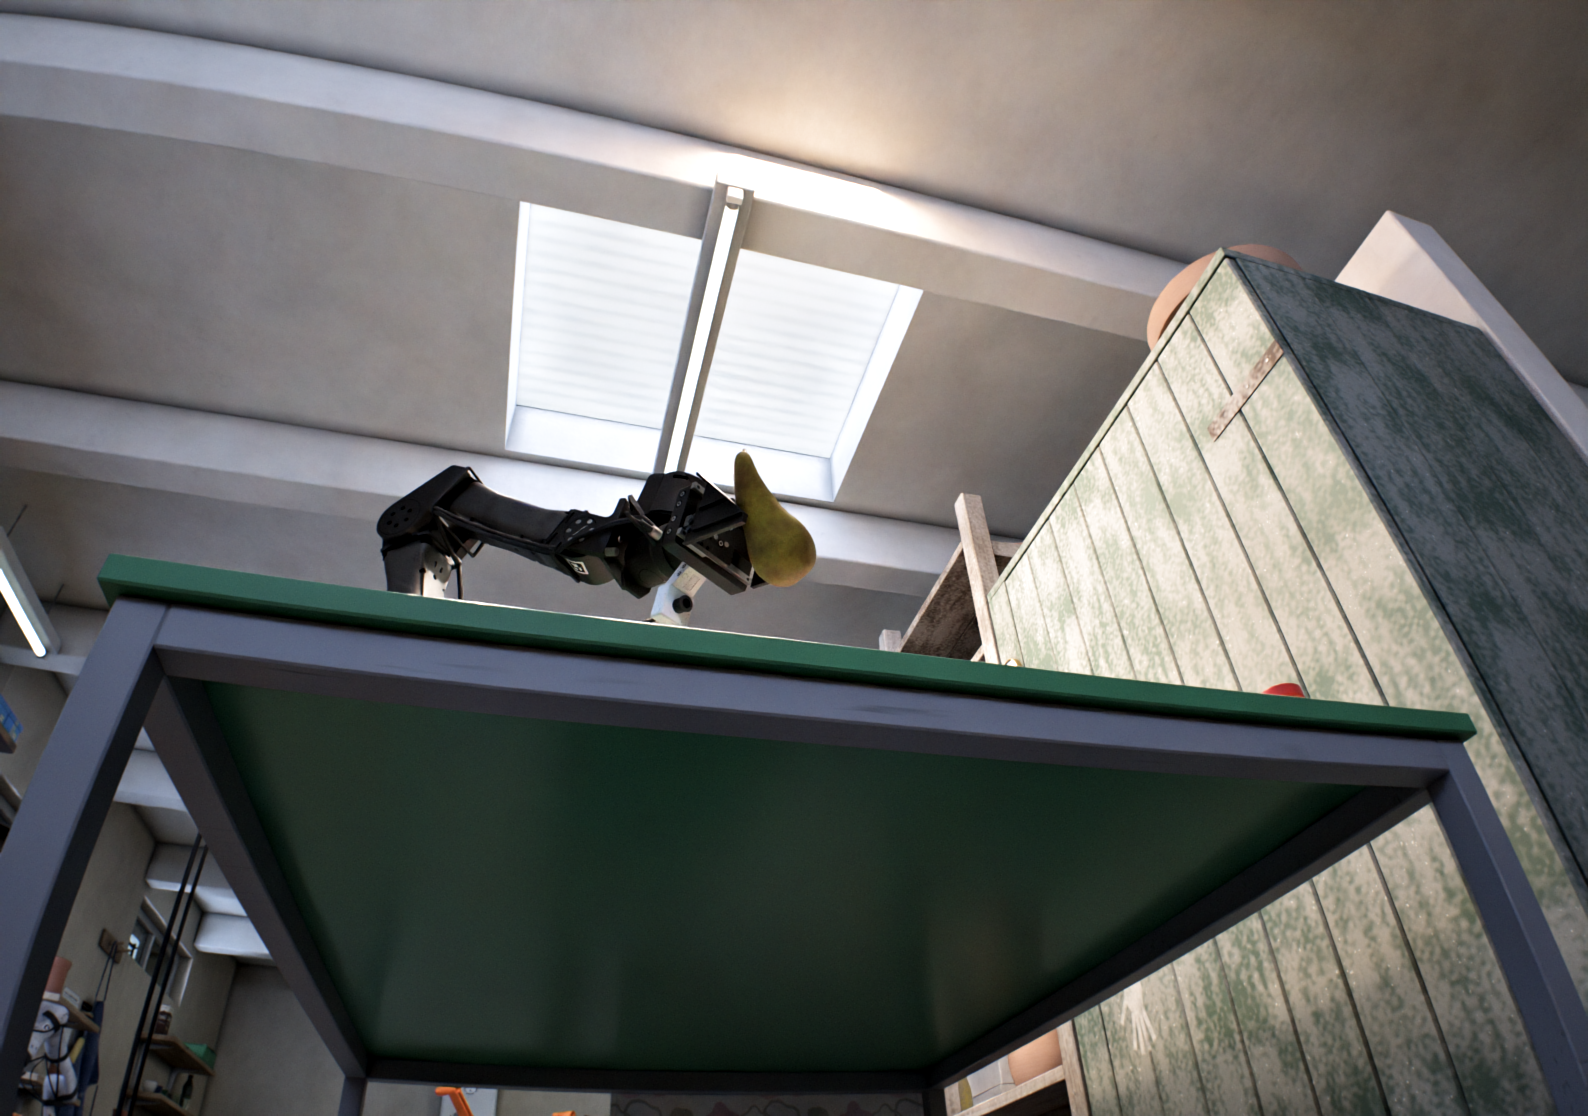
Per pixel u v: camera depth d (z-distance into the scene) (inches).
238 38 70.12
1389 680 36.39
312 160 70.54
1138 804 29.49
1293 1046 37.54
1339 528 40.30
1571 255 94.12
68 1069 101.46
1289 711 25.99
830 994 43.67
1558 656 35.33
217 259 84.99
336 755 24.13
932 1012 47.59
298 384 97.01
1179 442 52.90
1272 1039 38.76
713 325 83.17
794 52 75.42
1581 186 87.67
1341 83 79.37
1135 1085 47.13
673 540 34.68
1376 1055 33.42
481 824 27.63
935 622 89.41
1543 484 45.12
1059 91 79.19
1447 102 80.82
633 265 98.34
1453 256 64.08
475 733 23.62
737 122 79.60
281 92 67.21
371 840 28.18
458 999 41.68
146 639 18.19
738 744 24.86
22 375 92.47
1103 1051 50.41
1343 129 82.75
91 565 116.04
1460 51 77.11
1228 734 25.27
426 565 41.01
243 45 70.36
